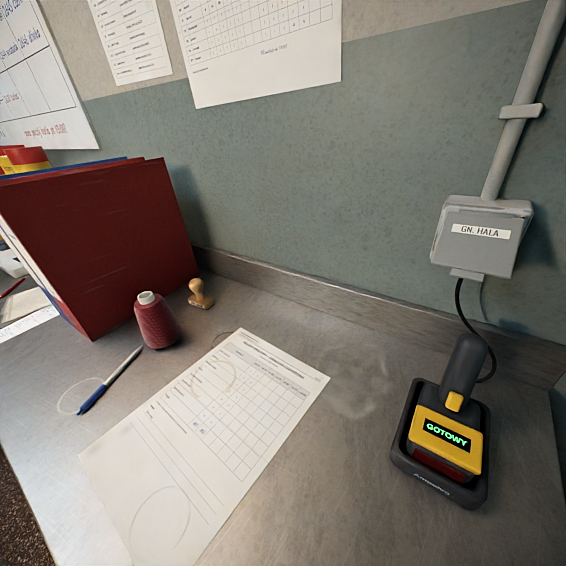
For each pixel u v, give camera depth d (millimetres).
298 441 340
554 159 270
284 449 333
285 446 336
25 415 400
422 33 278
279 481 304
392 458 305
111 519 285
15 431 379
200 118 505
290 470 313
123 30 501
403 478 298
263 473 312
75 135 803
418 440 284
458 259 267
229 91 439
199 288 572
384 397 383
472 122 291
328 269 514
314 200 454
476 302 387
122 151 715
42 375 464
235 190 549
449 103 294
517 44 246
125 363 465
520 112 252
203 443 346
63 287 462
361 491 291
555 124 258
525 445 318
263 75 394
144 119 598
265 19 355
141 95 564
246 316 563
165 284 634
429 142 322
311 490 295
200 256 725
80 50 603
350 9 301
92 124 732
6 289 1033
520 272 337
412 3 271
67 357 497
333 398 388
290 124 410
